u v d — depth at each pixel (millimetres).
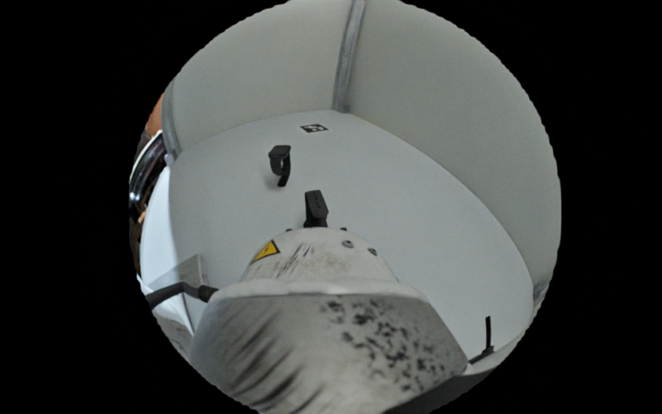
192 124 222
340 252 52
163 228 100
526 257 146
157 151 460
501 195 203
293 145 265
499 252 162
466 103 186
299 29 180
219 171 192
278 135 295
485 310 99
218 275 99
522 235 161
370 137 344
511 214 187
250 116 356
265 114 386
